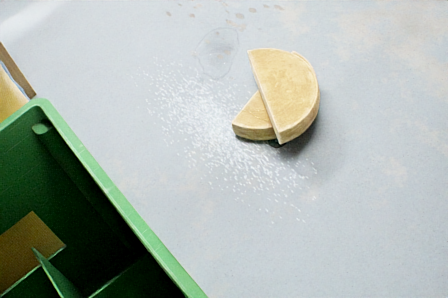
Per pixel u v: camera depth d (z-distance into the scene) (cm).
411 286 59.3
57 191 56.3
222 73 83.6
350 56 79.8
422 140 69.3
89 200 58.1
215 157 75.4
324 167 70.6
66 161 52.6
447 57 75.7
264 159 73.4
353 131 72.5
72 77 91.3
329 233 65.4
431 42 77.9
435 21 80.0
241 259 66.2
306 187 69.6
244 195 71.0
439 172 66.2
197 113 80.4
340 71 78.7
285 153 73.1
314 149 72.4
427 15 81.0
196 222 70.5
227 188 72.2
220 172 73.8
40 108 48.8
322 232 65.7
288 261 64.6
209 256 67.4
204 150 76.4
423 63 76.1
